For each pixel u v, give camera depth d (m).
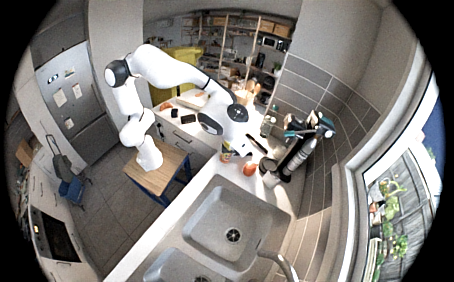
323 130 0.399
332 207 0.315
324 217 0.341
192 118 0.920
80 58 0.500
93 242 0.629
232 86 3.284
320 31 0.348
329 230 0.259
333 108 0.570
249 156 0.802
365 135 0.282
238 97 0.869
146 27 3.498
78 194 0.792
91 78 0.786
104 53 0.752
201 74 0.378
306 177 0.715
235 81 3.618
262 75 3.061
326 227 0.295
